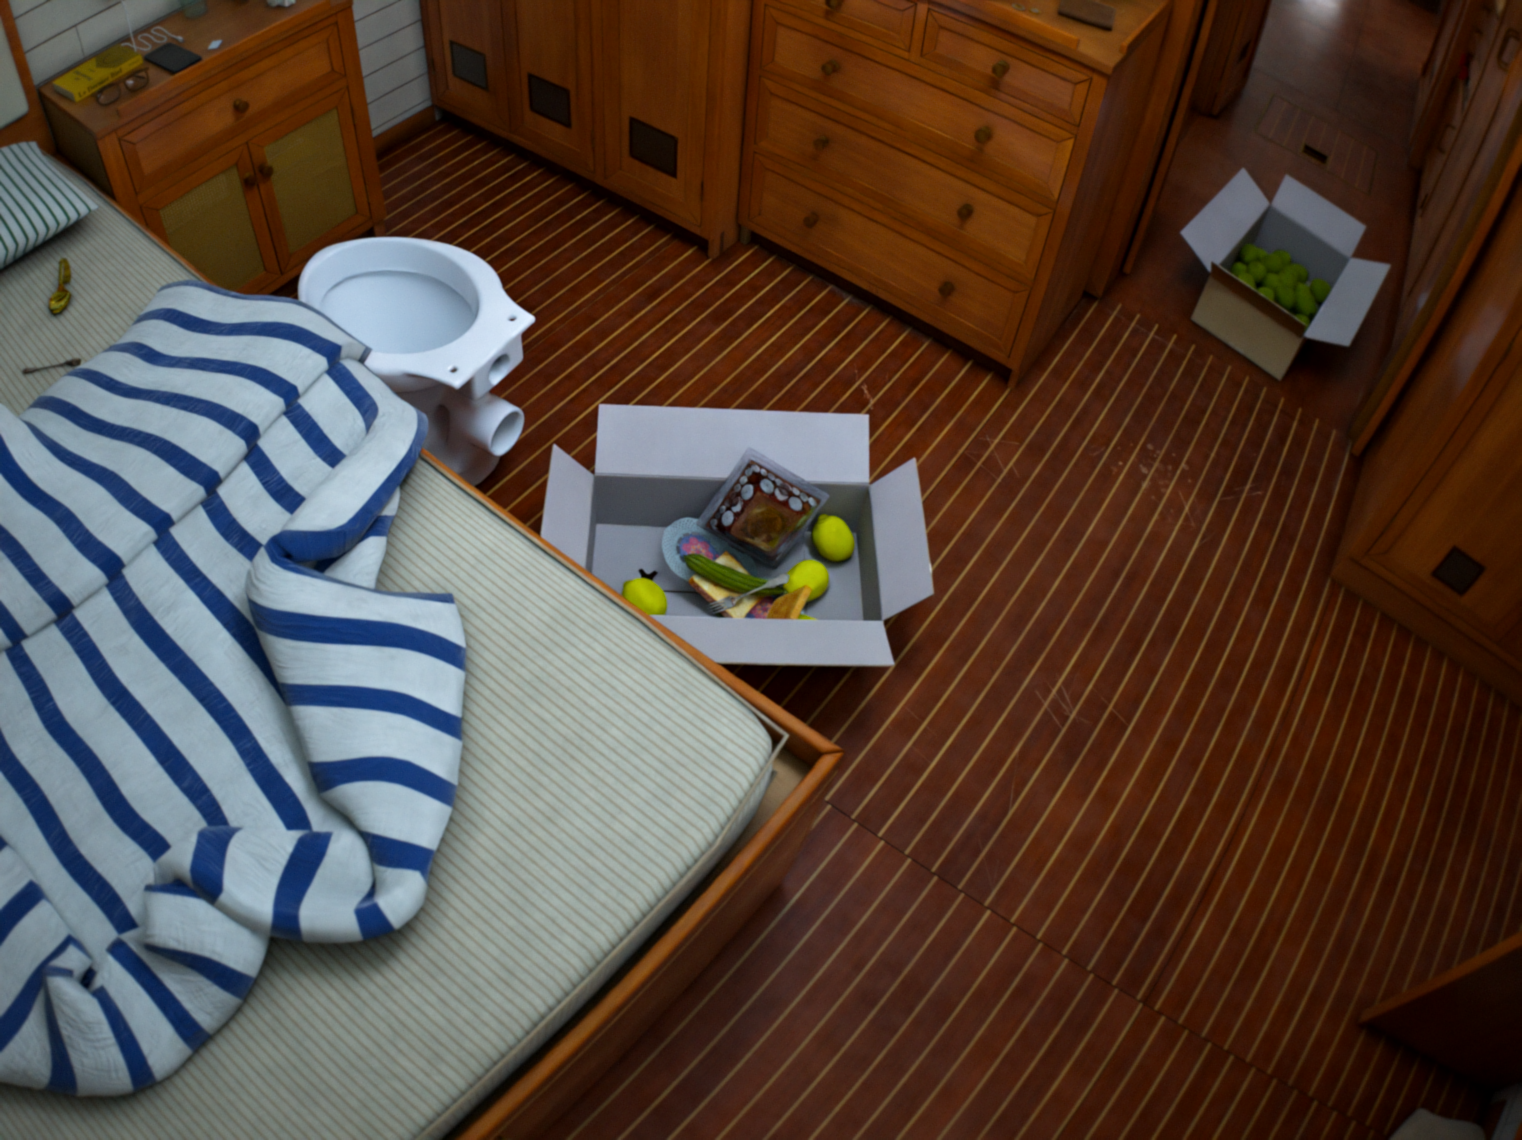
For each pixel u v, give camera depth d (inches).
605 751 44.22
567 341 95.07
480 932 38.43
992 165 78.37
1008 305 85.46
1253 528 79.86
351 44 88.19
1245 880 58.82
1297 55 143.69
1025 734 68.43
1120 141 80.56
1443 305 70.56
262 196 89.22
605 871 40.53
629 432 77.66
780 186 95.75
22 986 32.58
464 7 104.20
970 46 73.48
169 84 75.05
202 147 81.24
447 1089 33.89
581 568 53.88
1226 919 57.03
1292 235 101.57
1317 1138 43.98
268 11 84.02
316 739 41.38
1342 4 163.82
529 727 44.88
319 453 54.49
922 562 68.00
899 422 88.48
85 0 77.30
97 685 44.22
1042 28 67.77
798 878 62.06
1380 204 114.87
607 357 93.70
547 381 91.73
